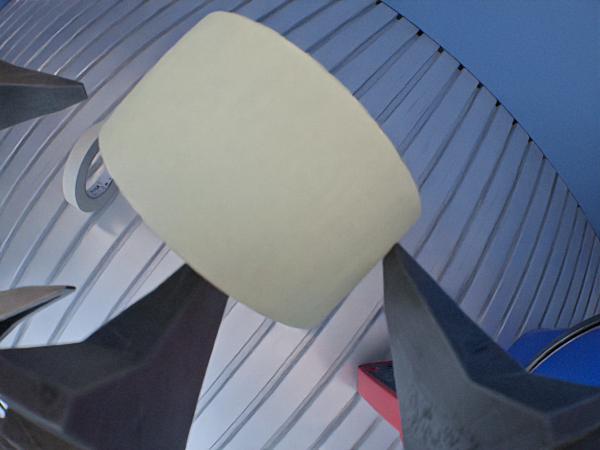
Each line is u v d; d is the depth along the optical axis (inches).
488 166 15.59
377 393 9.47
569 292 15.87
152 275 11.49
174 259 11.77
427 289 3.12
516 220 15.47
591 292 16.62
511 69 14.32
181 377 2.61
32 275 10.21
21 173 10.68
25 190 10.64
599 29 7.88
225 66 2.50
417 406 2.84
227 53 2.52
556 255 15.92
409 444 2.87
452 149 15.20
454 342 2.46
